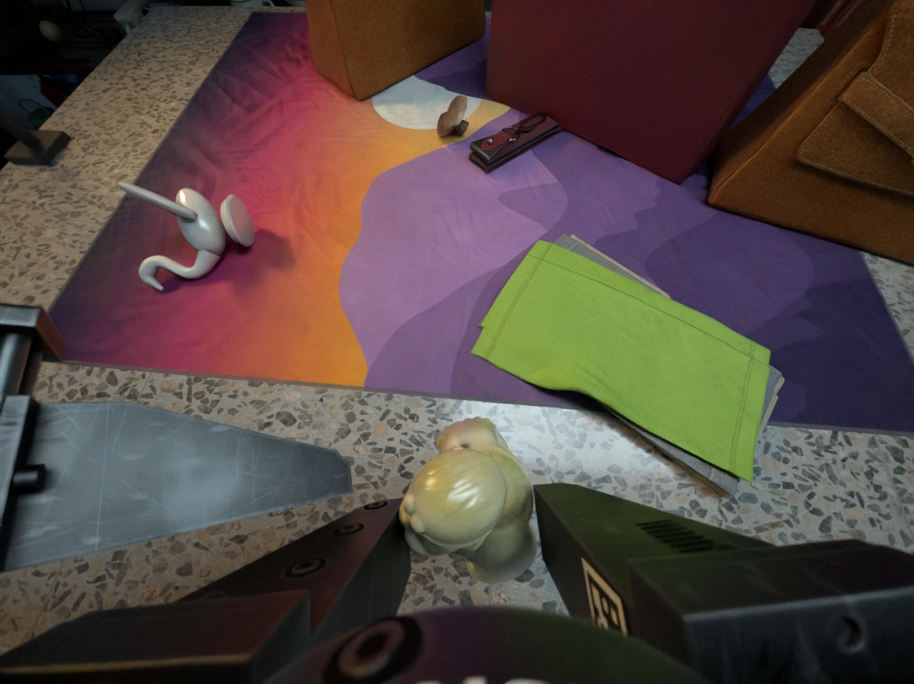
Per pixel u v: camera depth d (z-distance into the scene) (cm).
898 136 27.4
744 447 26.2
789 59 51.7
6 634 22.9
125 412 7.7
